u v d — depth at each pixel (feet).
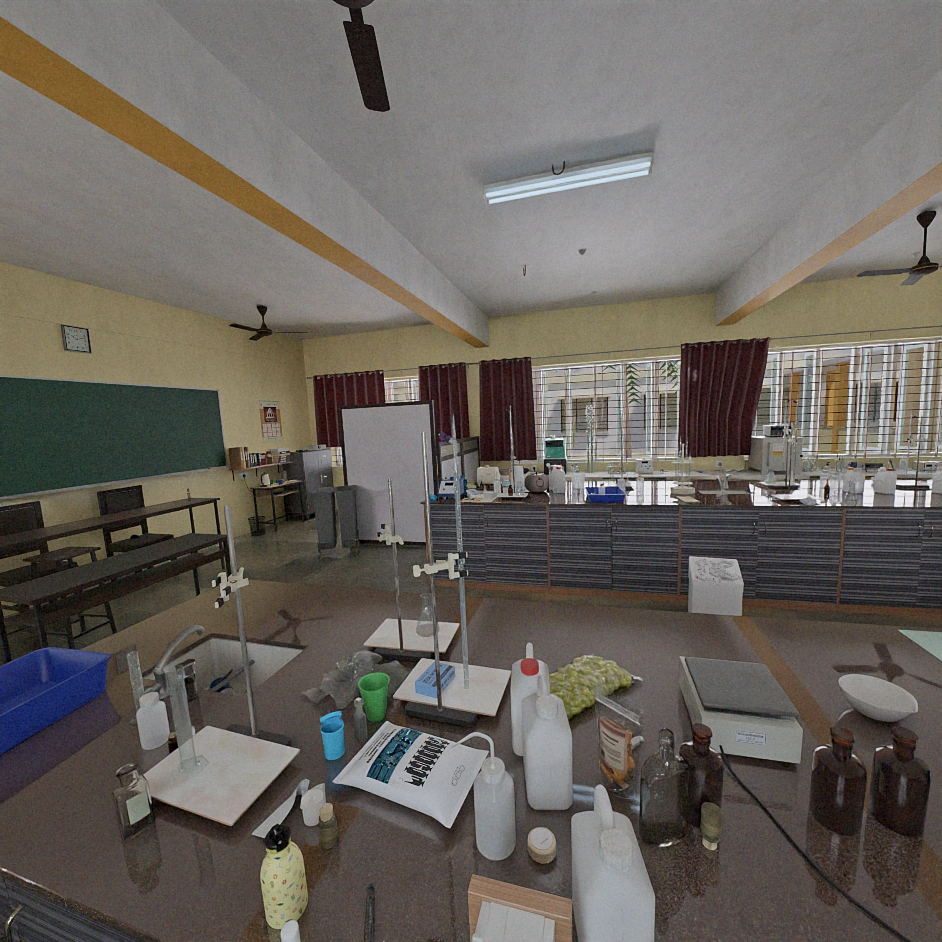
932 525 10.258
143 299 17.700
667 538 12.127
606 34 6.390
